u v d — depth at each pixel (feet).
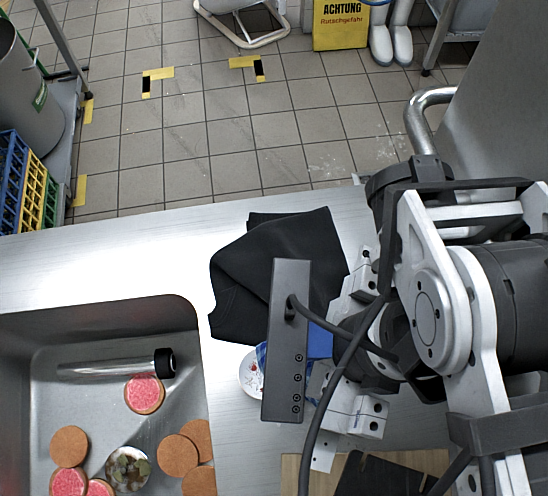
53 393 2.683
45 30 7.354
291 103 6.297
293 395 0.952
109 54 6.941
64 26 7.365
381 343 0.864
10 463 2.287
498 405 0.433
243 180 5.755
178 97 6.427
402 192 0.653
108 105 6.430
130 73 6.709
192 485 2.373
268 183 5.724
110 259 2.195
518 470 0.400
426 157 0.818
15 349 2.570
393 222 0.669
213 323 2.029
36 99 4.772
